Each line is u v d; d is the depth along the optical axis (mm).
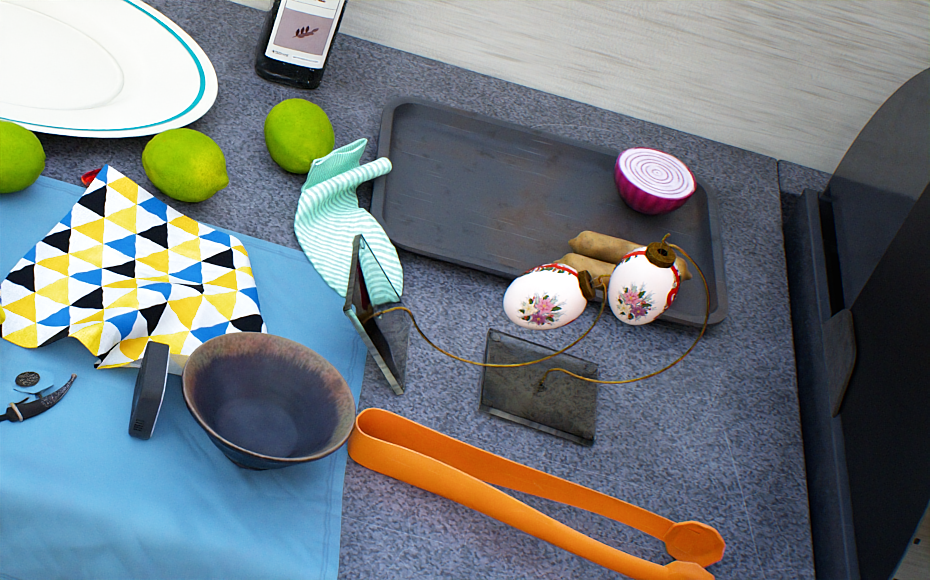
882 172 1606
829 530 1447
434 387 1491
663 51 1785
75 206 1555
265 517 1354
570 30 1790
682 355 1583
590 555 1369
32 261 1495
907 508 1334
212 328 1475
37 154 1528
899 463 1370
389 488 1402
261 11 1829
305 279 1553
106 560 1340
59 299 1469
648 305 1410
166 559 1331
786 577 1419
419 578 1344
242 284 1506
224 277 1517
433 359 1515
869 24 1732
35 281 1478
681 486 1467
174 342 1464
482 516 1400
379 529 1370
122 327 1428
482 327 1556
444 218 1648
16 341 1430
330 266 1564
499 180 1705
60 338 1410
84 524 1327
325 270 1560
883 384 1442
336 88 1761
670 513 1443
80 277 1489
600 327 1587
